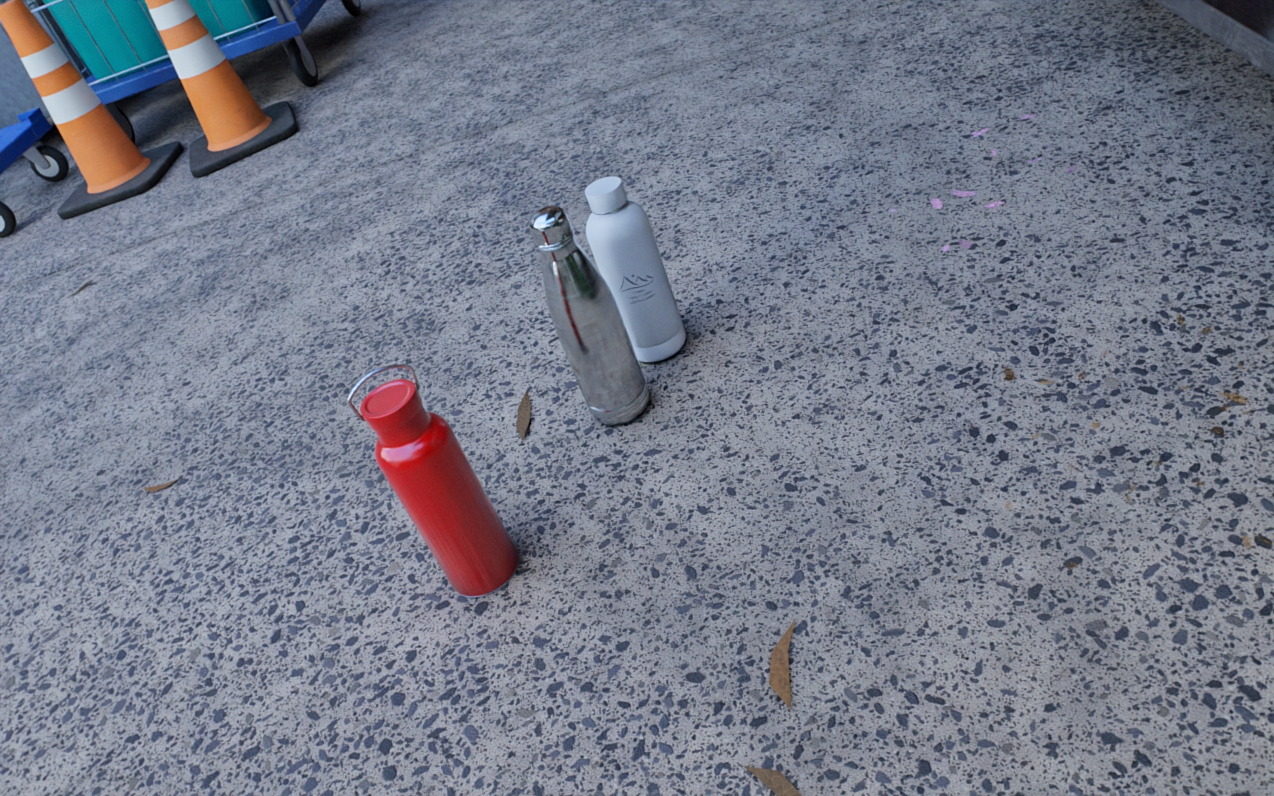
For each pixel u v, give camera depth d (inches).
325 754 34.84
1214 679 27.40
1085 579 31.14
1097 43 58.85
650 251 43.88
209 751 36.54
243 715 37.45
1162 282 40.77
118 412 59.86
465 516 36.38
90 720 39.72
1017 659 29.74
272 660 39.30
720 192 58.31
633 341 46.39
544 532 40.35
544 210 39.09
